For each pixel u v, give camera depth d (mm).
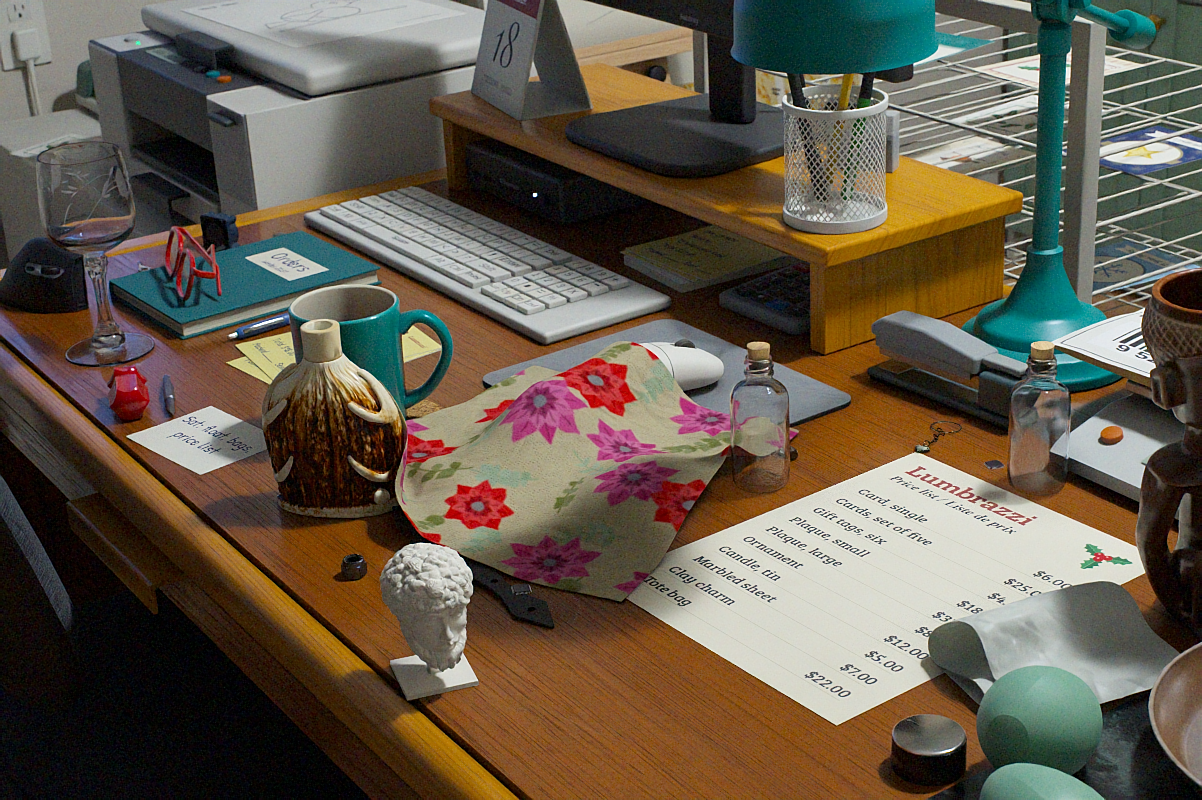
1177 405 1079
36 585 1364
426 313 1410
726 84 1772
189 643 1764
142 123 2270
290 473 1313
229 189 2033
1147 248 1967
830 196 1502
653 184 1661
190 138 2103
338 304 1443
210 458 1414
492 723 1075
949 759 995
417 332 1622
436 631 1085
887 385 1476
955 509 1282
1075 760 967
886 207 1537
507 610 1189
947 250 1575
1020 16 1617
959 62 1953
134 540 1436
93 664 1731
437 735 1068
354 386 1287
